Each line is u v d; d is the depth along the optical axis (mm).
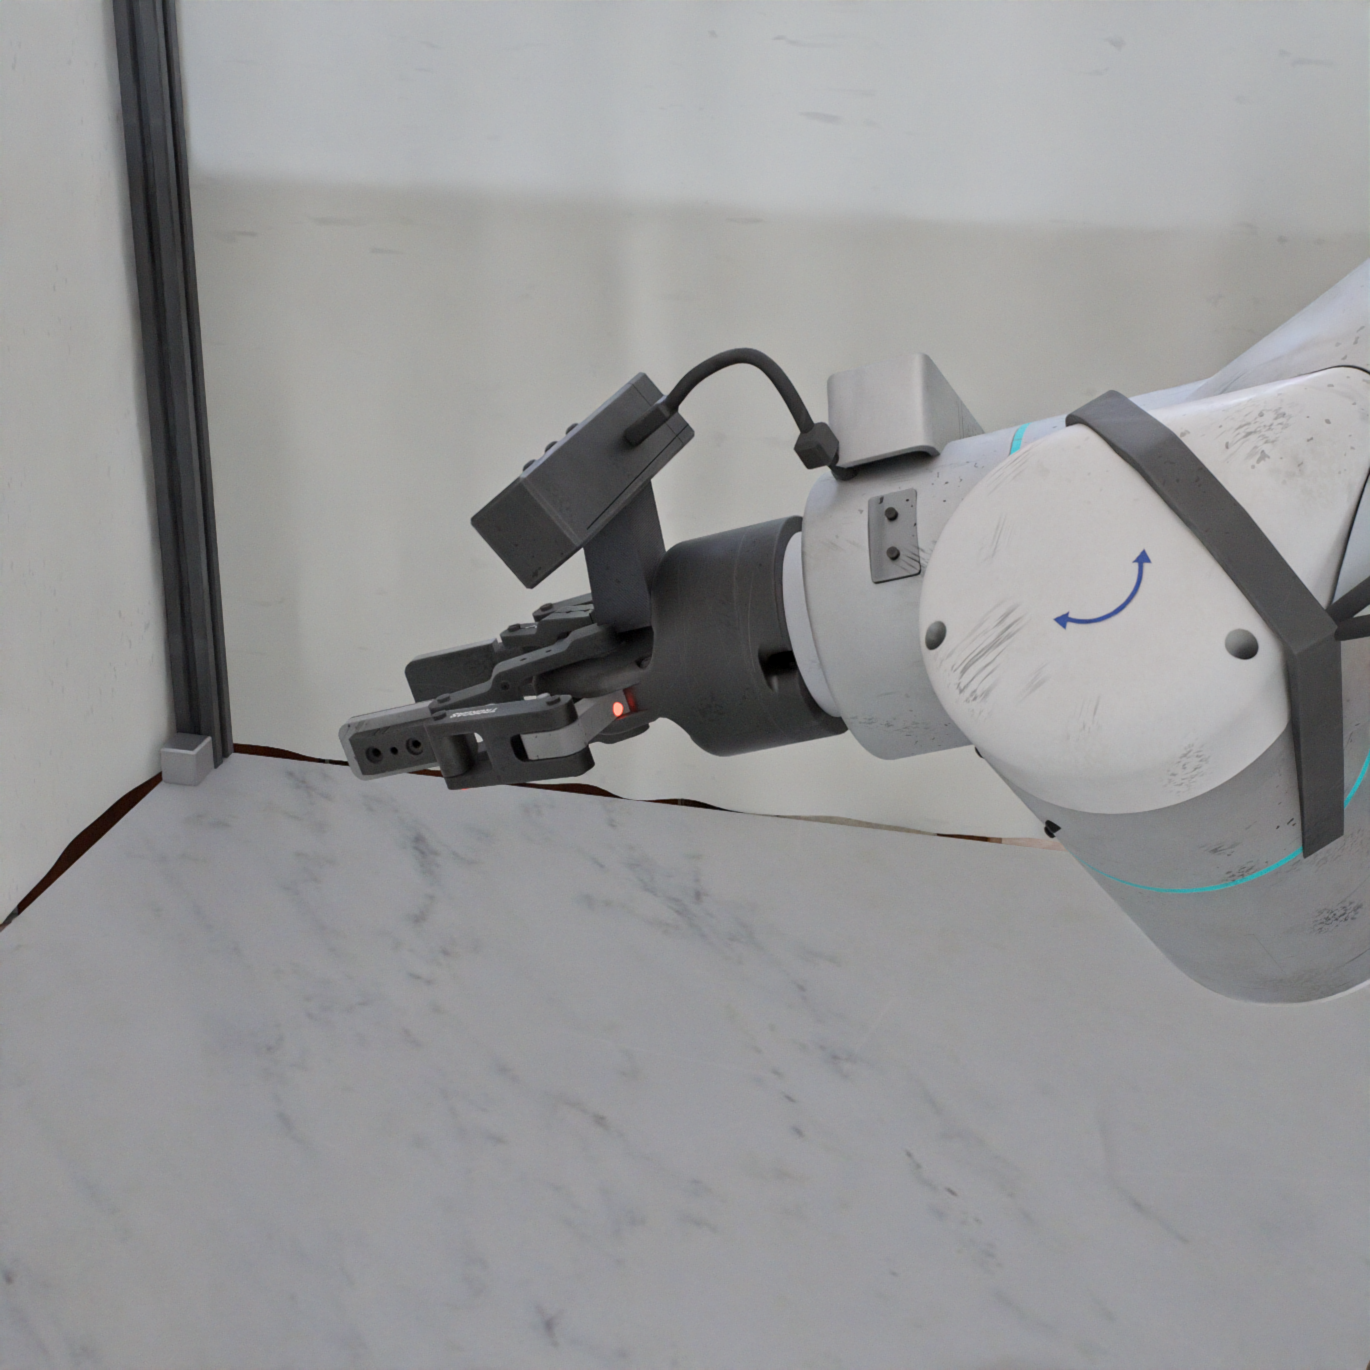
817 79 1581
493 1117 1433
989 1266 1307
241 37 1669
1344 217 1534
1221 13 1503
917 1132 1418
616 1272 1303
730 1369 1232
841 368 1650
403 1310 1274
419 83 1650
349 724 896
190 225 1715
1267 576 613
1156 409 653
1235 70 1516
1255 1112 1436
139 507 1770
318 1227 1338
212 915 1647
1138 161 1546
